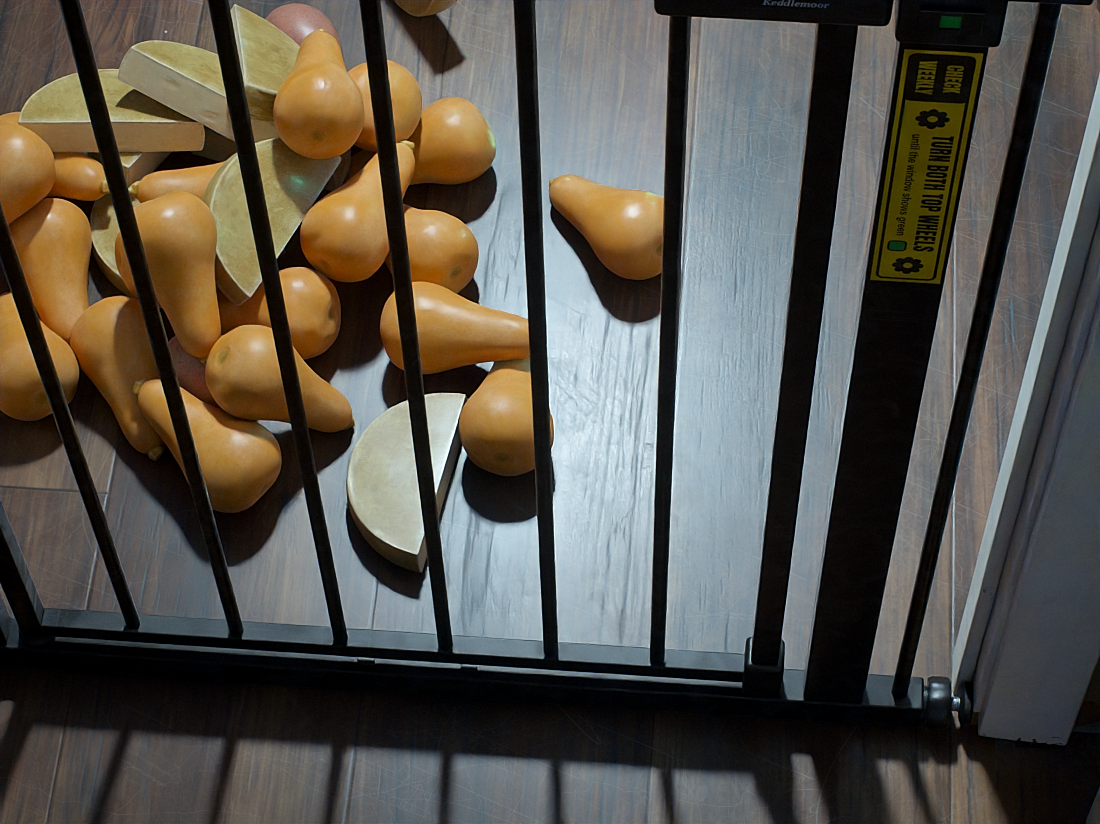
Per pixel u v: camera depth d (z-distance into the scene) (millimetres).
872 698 1777
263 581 1867
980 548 1692
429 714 1812
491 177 2045
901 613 1846
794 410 1464
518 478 1907
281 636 1776
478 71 2099
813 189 1287
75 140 1977
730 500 1895
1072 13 2121
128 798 1783
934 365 1951
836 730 1801
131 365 1904
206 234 1858
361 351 1965
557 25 2122
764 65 2098
